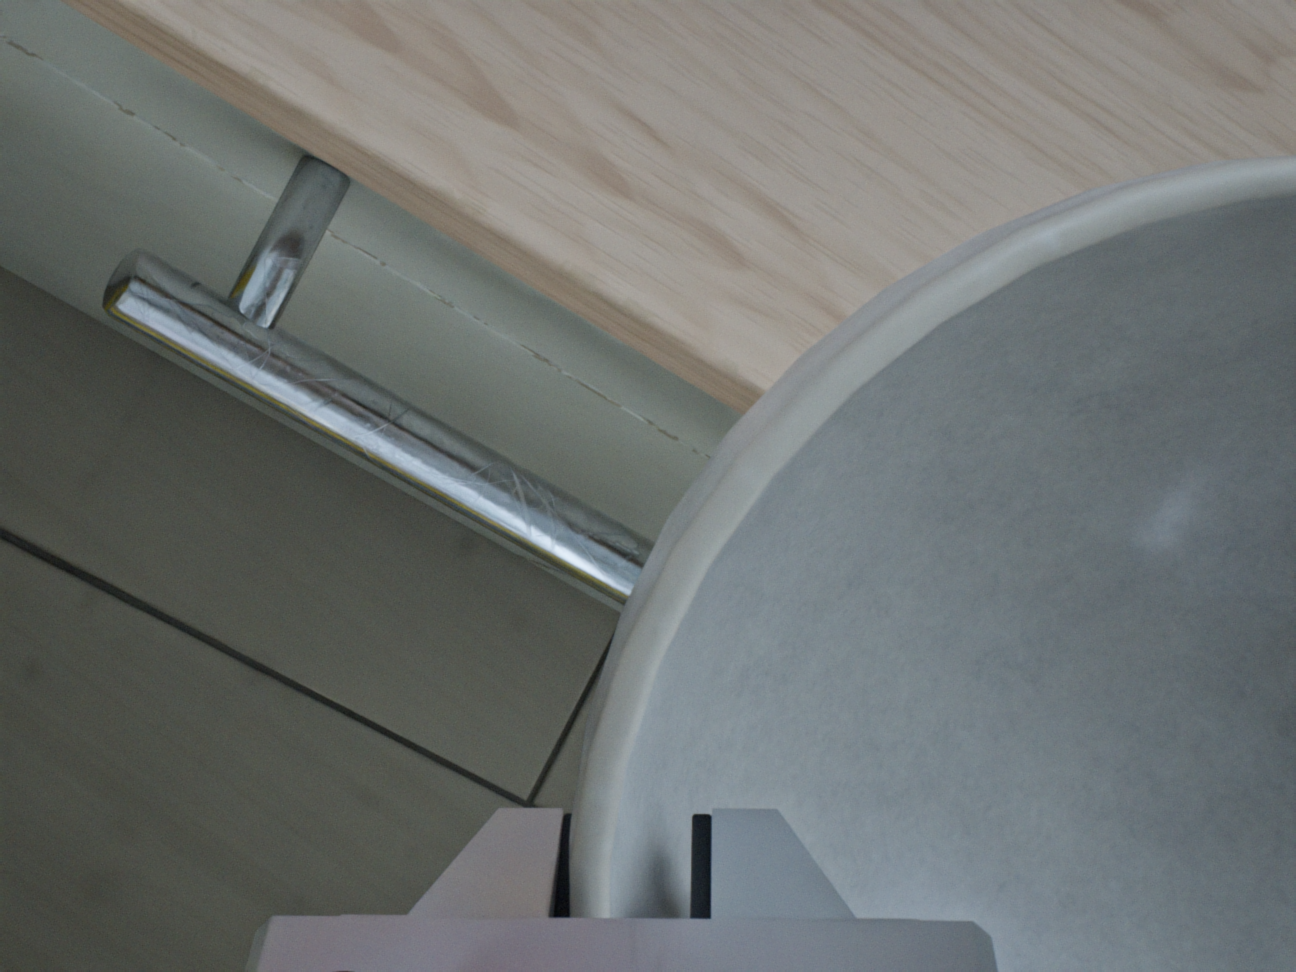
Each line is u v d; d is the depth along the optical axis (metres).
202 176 0.542
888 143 0.387
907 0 0.384
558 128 0.369
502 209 0.368
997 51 0.391
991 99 0.391
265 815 1.238
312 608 1.232
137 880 1.222
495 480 0.467
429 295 0.541
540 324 0.503
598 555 0.476
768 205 0.381
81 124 0.559
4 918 1.202
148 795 1.217
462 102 0.363
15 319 1.166
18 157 0.677
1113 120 0.399
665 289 0.378
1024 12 0.391
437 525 1.248
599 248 0.373
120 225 0.709
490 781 1.277
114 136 0.551
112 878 1.217
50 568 1.187
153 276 0.442
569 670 1.282
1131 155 0.401
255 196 0.531
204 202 0.579
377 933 0.232
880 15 0.383
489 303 0.510
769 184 0.381
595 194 0.372
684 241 0.378
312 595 1.231
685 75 0.374
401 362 0.683
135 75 0.465
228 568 1.215
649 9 0.371
